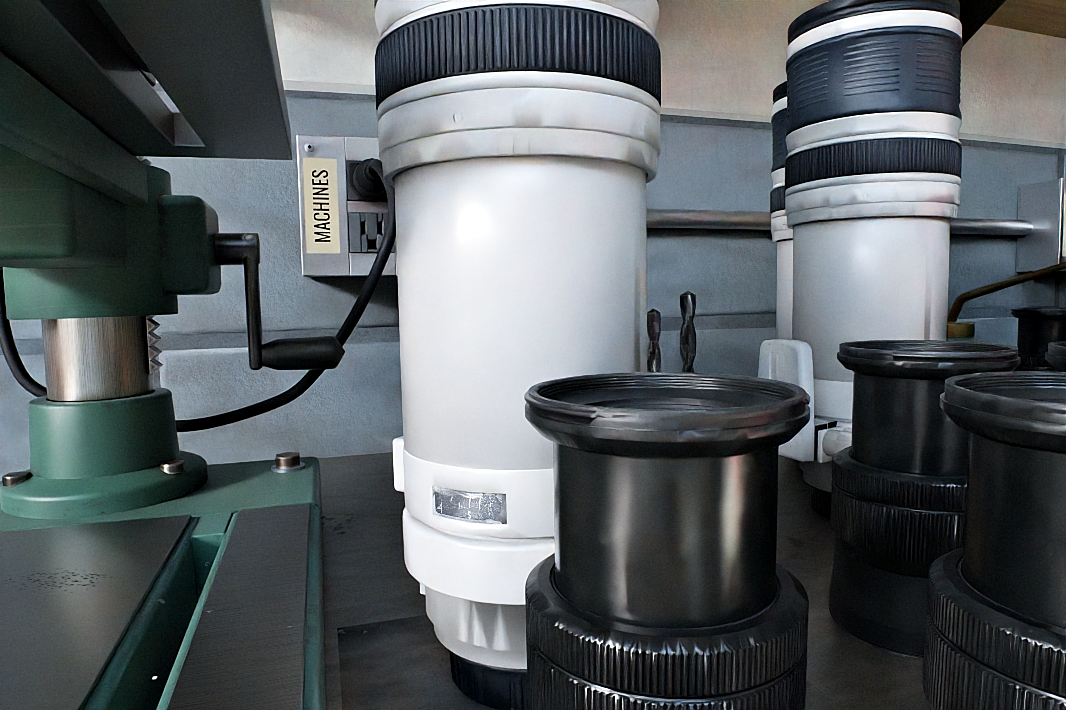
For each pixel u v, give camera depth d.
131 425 0.325
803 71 0.366
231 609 0.207
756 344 0.696
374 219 0.516
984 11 0.642
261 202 0.543
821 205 0.359
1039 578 0.125
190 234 0.336
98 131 0.240
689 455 0.121
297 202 0.552
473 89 0.180
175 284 0.336
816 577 0.309
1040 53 0.786
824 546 0.347
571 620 0.133
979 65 0.758
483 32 0.177
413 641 0.259
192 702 0.158
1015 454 0.129
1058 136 0.806
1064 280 0.826
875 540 0.236
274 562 0.244
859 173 0.345
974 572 0.141
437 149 0.186
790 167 0.381
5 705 0.156
